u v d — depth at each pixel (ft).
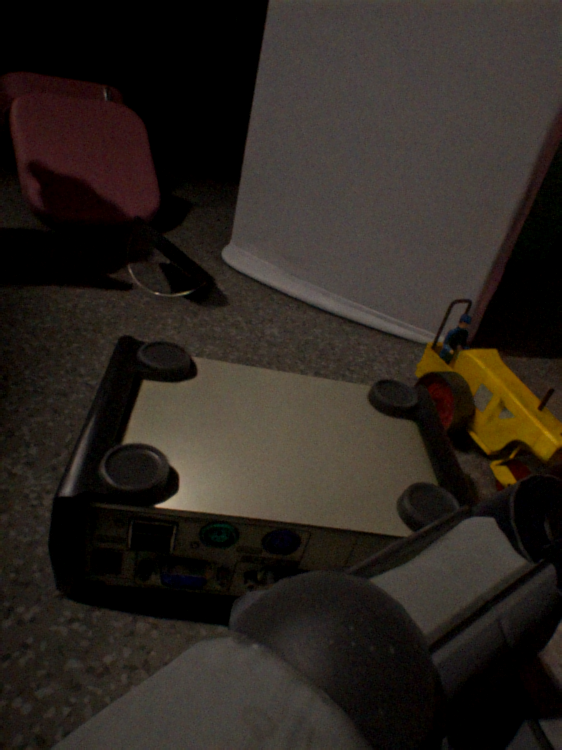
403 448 0.666
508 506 0.216
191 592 0.620
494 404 0.887
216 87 1.745
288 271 1.312
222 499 0.534
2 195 1.363
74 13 4.502
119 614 0.580
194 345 1.025
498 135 1.002
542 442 0.809
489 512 0.226
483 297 1.159
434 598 0.185
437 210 1.101
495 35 0.936
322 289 1.287
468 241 1.107
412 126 1.051
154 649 0.559
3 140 1.485
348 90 1.075
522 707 0.197
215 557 0.560
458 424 0.917
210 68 1.818
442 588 0.189
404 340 1.239
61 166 1.272
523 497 0.219
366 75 1.048
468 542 0.210
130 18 4.670
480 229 1.089
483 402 0.909
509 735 0.187
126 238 1.330
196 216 1.556
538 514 0.217
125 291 1.126
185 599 0.611
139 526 0.534
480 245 1.103
